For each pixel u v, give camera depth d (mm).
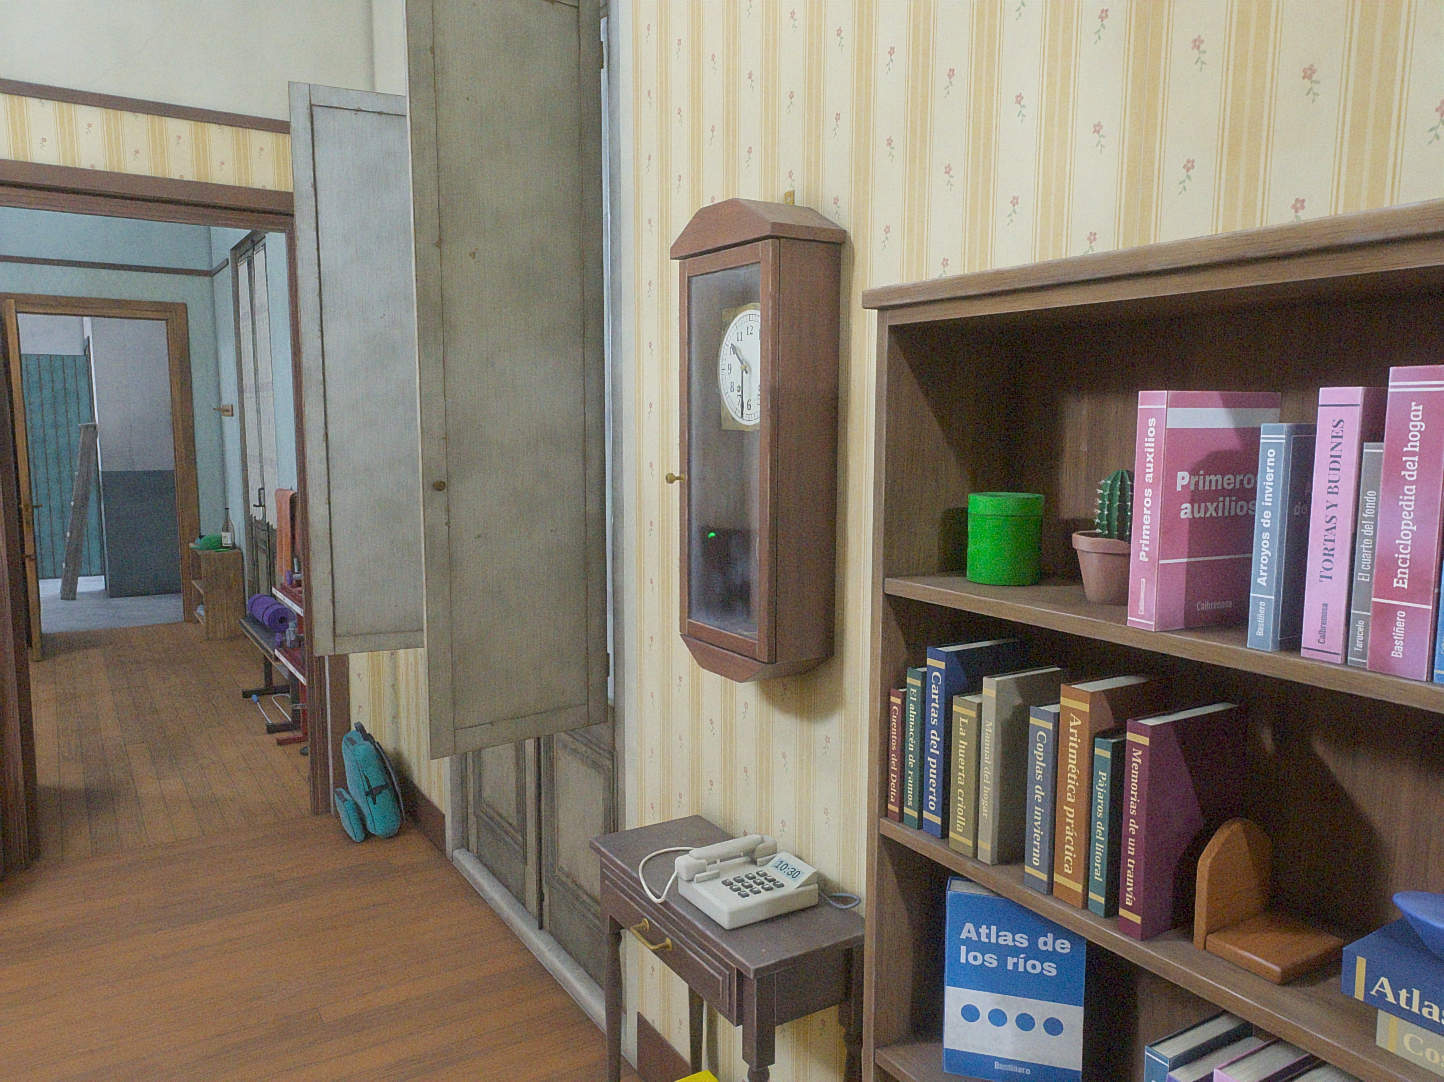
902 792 1400
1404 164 1061
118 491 9379
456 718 2476
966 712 1283
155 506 9538
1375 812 1098
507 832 3527
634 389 2467
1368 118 1086
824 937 1764
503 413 2479
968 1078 1396
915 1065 1422
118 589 9457
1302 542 966
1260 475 956
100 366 9217
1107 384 1337
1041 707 1203
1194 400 1030
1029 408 1445
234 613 7781
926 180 1618
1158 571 1035
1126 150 1322
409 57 2262
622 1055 2734
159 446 9508
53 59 3602
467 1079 2638
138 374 9369
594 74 2546
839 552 1852
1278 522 944
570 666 2661
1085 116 1370
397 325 3479
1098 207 1361
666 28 2242
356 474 3479
